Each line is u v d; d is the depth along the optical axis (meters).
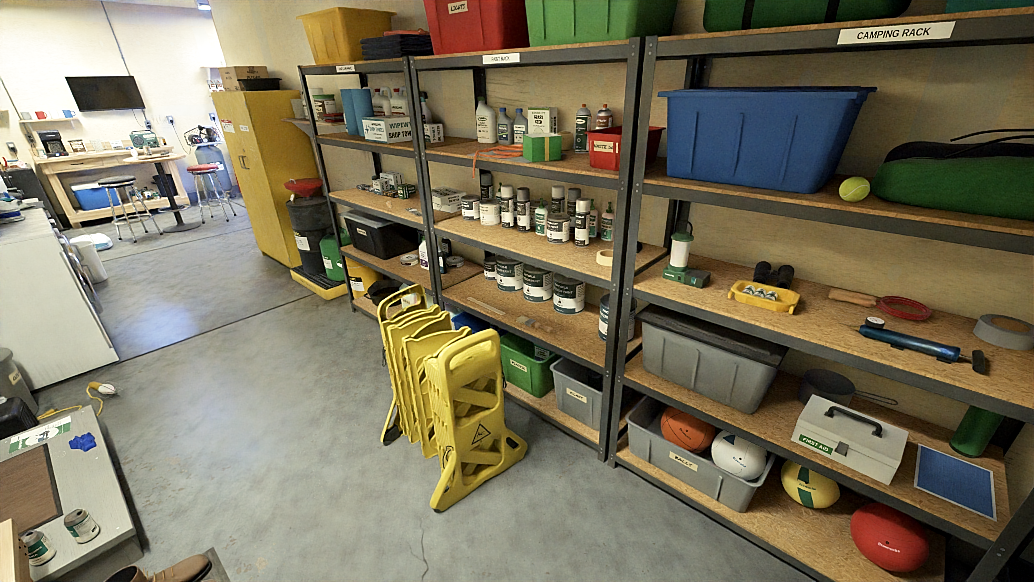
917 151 1.212
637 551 1.732
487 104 2.458
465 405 1.829
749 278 1.690
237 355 3.055
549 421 2.316
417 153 2.271
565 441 2.262
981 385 1.093
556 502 1.940
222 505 1.967
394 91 2.768
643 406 2.098
